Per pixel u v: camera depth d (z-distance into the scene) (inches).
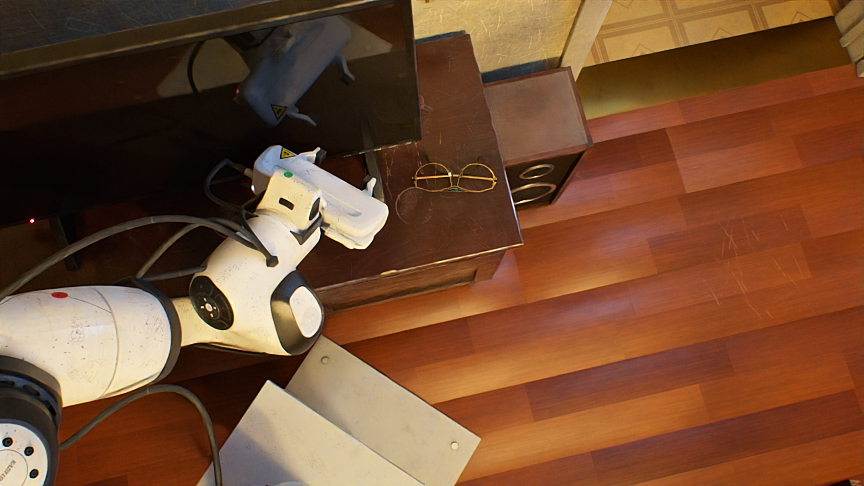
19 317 20.01
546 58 53.96
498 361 64.06
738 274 66.06
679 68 71.26
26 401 18.02
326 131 36.70
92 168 34.59
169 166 36.60
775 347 64.33
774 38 72.10
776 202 67.85
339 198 34.15
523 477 61.52
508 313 65.17
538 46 51.50
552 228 67.23
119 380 22.49
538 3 45.12
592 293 65.63
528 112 50.83
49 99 27.07
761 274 66.06
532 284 65.86
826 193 68.07
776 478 61.46
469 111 44.09
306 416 40.32
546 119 50.69
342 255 41.76
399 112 36.38
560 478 61.49
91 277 41.45
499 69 54.01
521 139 50.30
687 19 72.89
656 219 67.44
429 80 44.64
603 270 66.18
